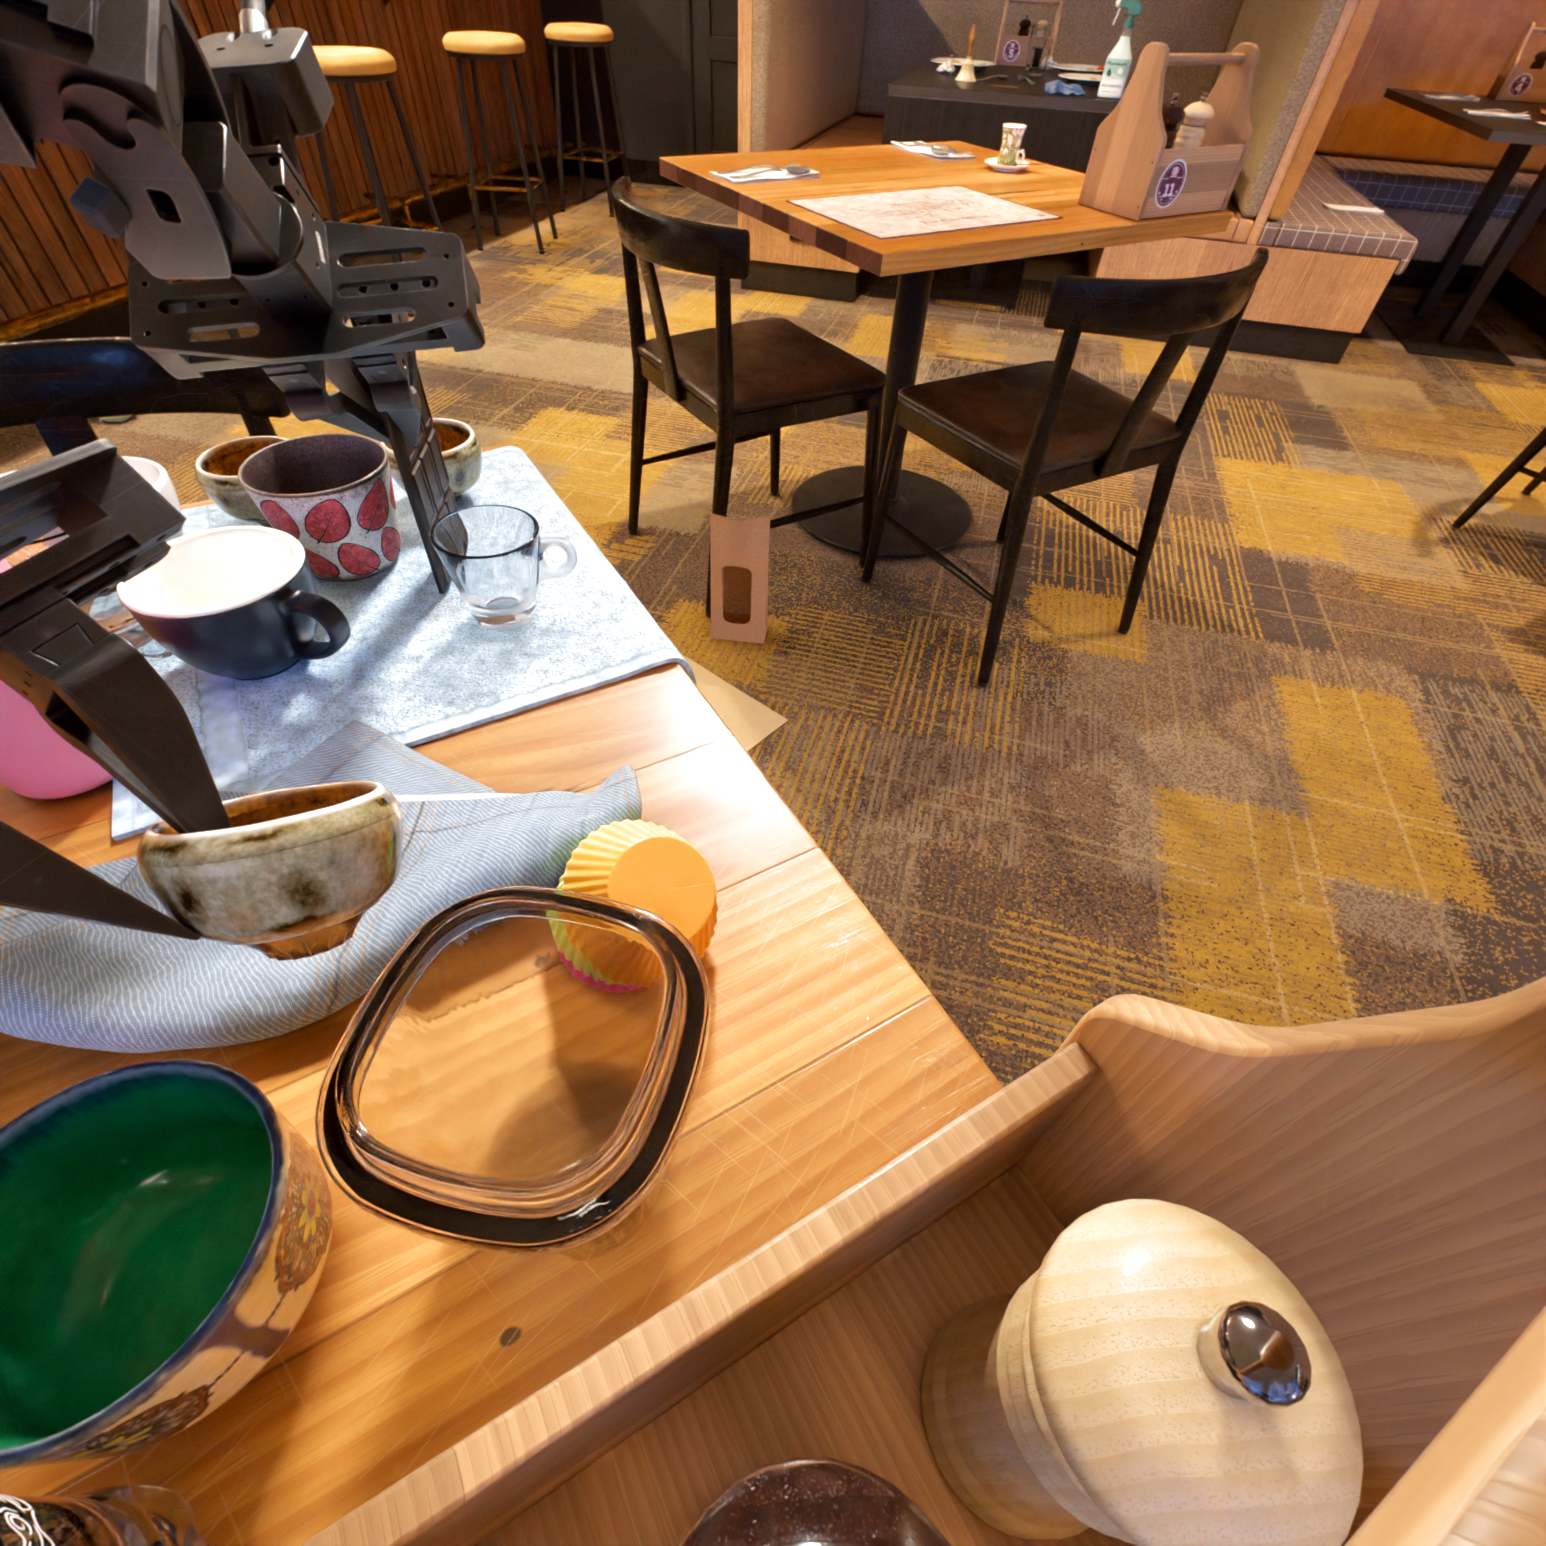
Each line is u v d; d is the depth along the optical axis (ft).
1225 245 9.595
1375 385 9.679
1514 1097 0.400
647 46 14.831
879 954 1.150
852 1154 0.956
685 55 14.732
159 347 1.122
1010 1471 0.601
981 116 9.251
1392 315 11.684
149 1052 0.981
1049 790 4.700
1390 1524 0.230
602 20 14.743
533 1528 0.688
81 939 1.046
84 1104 0.761
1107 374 9.606
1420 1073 0.440
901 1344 0.789
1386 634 5.962
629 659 1.582
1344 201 10.420
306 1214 0.746
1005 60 11.580
